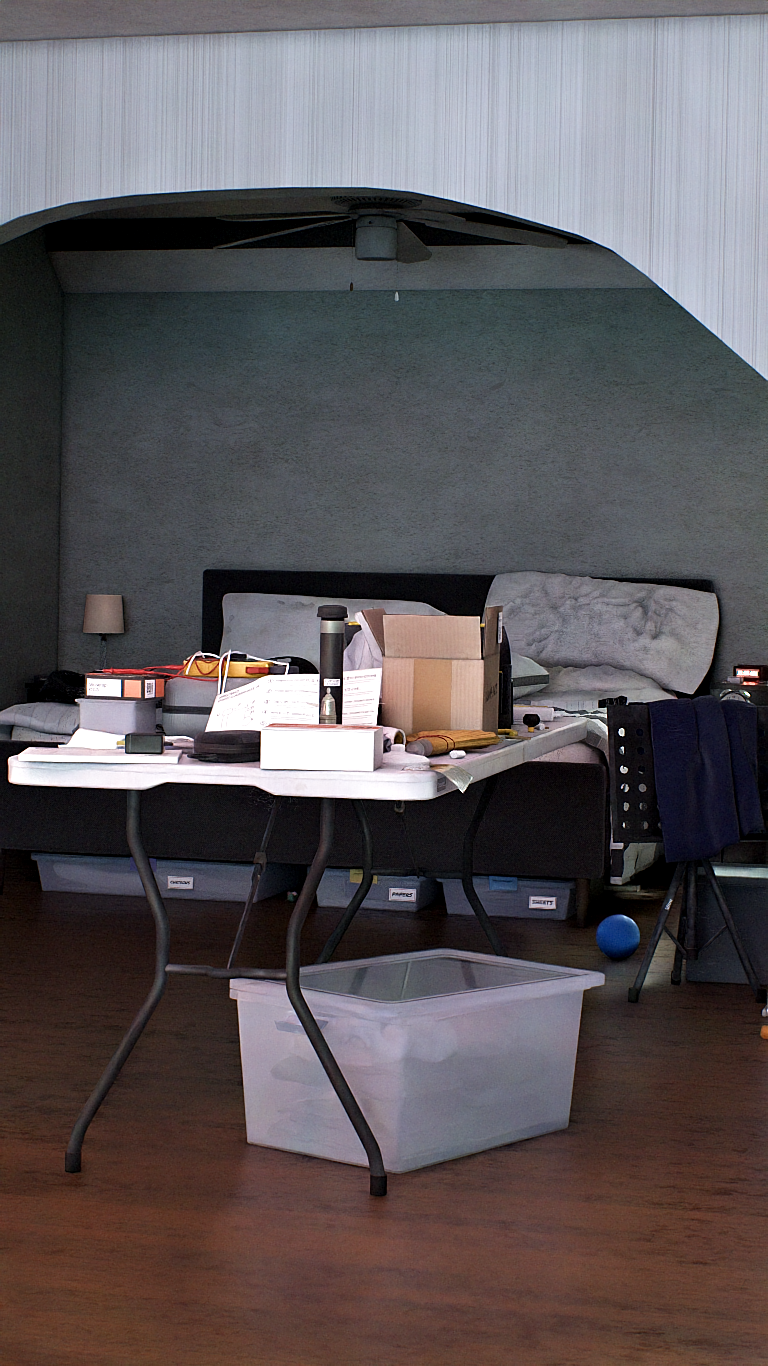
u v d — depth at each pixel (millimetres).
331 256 10191
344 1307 3814
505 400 10174
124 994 6545
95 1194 4466
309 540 10405
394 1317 3768
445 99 6542
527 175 6493
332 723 4541
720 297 6377
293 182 6655
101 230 10390
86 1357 3546
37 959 7088
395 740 4802
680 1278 4006
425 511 10275
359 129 6603
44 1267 3996
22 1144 4837
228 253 10283
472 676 4953
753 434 9923
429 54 6548
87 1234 4199
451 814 8010
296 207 9936
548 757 7990
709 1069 5707
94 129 6792
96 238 10397
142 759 4447
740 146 6351
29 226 6984
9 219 6864
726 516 9962
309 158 6641
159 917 4570
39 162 6836
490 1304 3845
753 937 6885
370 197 8624
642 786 8359
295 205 9881
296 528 10418
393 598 10224
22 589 10333
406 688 4972
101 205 6897
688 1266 4077
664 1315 3804
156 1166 4684
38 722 8383
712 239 6377
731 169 6359
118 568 10624
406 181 6576
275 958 7197
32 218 6915
